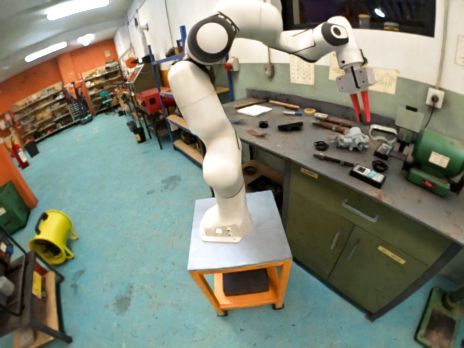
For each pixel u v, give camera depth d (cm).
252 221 79.0
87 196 219.2
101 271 128.8
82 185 243.6
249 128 113.8
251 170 194.3
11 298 59.8
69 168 299.9
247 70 168.2
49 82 519.5
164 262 137.7
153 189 219.4
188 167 252.2
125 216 184.0
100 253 144.3
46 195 230.3
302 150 86.6
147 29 306.5
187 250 146.6
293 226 106.1
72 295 106.7
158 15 250.2
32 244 107.6
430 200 50.0
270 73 144.5
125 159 296.0
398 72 78.0
